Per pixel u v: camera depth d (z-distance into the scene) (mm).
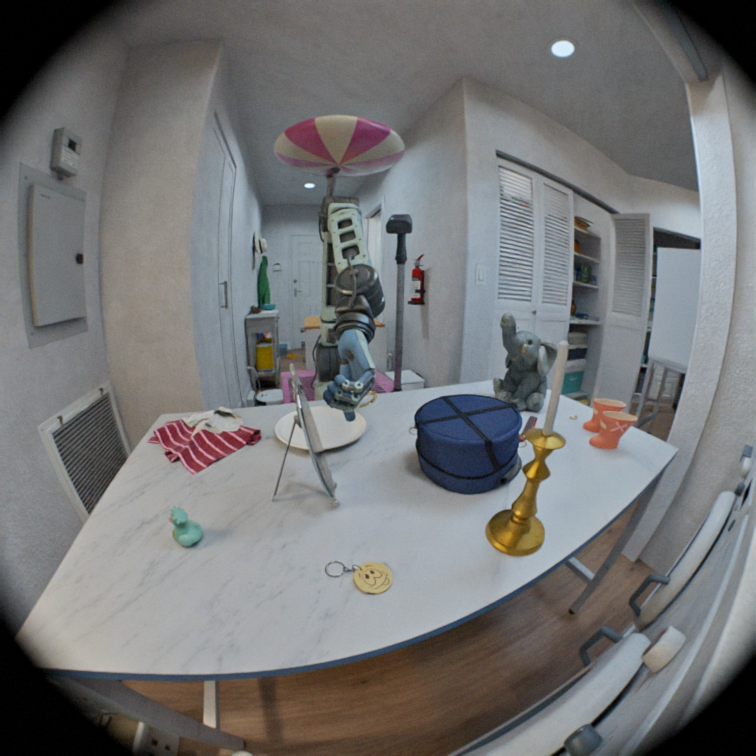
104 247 868
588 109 1194
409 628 215
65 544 493
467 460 413
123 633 134
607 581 776
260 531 334
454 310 1729
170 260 1034
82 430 771
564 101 1202
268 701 421
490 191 1473
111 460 960
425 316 2109
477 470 414
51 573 384
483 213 1498
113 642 120
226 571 258
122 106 654
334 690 494
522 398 748
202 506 358
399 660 610
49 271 536
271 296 4593
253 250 3297
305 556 304
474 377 1776
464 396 552
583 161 1654
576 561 738
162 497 354
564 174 1621
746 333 481
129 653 118
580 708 127
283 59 989
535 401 721
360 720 406
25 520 361
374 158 1050
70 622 113
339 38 877
